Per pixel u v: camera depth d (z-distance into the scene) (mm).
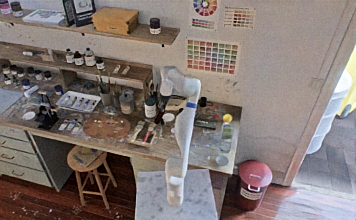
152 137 1986
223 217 2490
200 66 2169
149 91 2200
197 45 2061
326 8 1674
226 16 1865
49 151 2421
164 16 1991
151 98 2137
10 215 2486
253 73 2086
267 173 2356
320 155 3054
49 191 2677
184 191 1627
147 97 2286
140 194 1609
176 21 1990
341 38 1759
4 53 2441
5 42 2536
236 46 1982
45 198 2619
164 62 2242
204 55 2098
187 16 1944
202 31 1984
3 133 2221
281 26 1813
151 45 2174
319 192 2695
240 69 2094
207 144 1955
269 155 2580
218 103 2307
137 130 1993
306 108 2152
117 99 2211
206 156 1872
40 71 2513
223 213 2520
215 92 2292
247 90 2195
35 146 2259
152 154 1881
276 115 2272
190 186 1653
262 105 2247
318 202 2614
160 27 2024
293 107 2179
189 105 1389
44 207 2549
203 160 1845
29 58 2380
